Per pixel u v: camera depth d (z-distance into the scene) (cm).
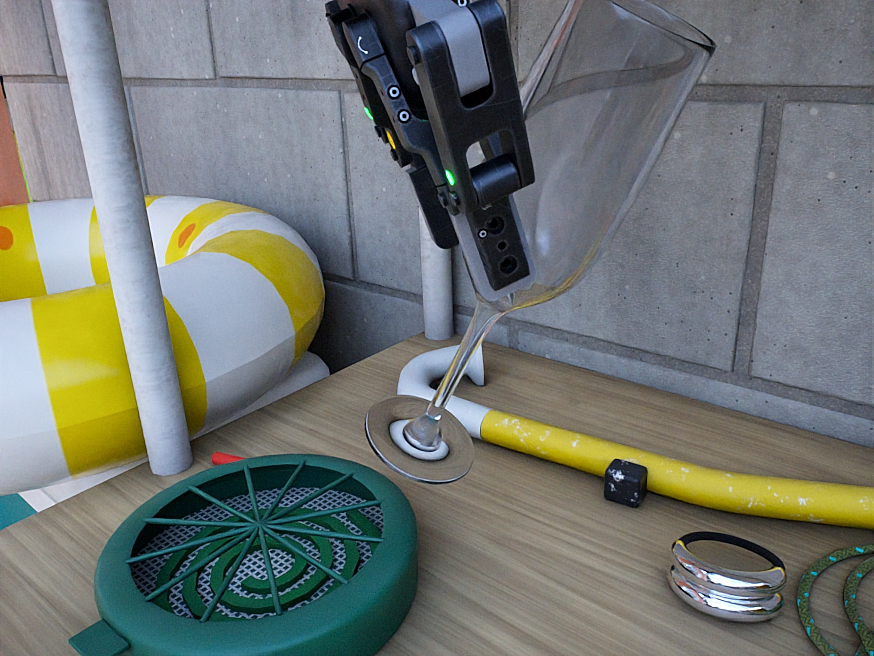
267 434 53.6
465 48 19.3
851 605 35.2
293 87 75.8
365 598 32.8
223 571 37.9
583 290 60.2
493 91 20.4
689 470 43.2
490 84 20.4
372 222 73.8
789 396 52.4
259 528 36.9
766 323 51.4
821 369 49.9
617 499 44.0
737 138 48.8
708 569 35.0
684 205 52.5
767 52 46.1
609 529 42.1
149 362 46.1
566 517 43.2
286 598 35.9
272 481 45.2
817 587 37.2
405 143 24.0
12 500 70.0
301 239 70.2
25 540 43.1
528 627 35.4
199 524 37.8
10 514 72.7
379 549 35.5
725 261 51.9
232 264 57.6
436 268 66.1
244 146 83.4
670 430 52.0
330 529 41.2
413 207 69.5
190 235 72.5
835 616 35.3
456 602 37.2
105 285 52.1
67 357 46.6
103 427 48.0
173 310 51.3
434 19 19.3
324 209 77.9
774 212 48.8
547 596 37.3
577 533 41.8
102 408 47.5
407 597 35.8
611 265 57.8
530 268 27.0
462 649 34.3
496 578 38.7
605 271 58.3
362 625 32.6
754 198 49.8
